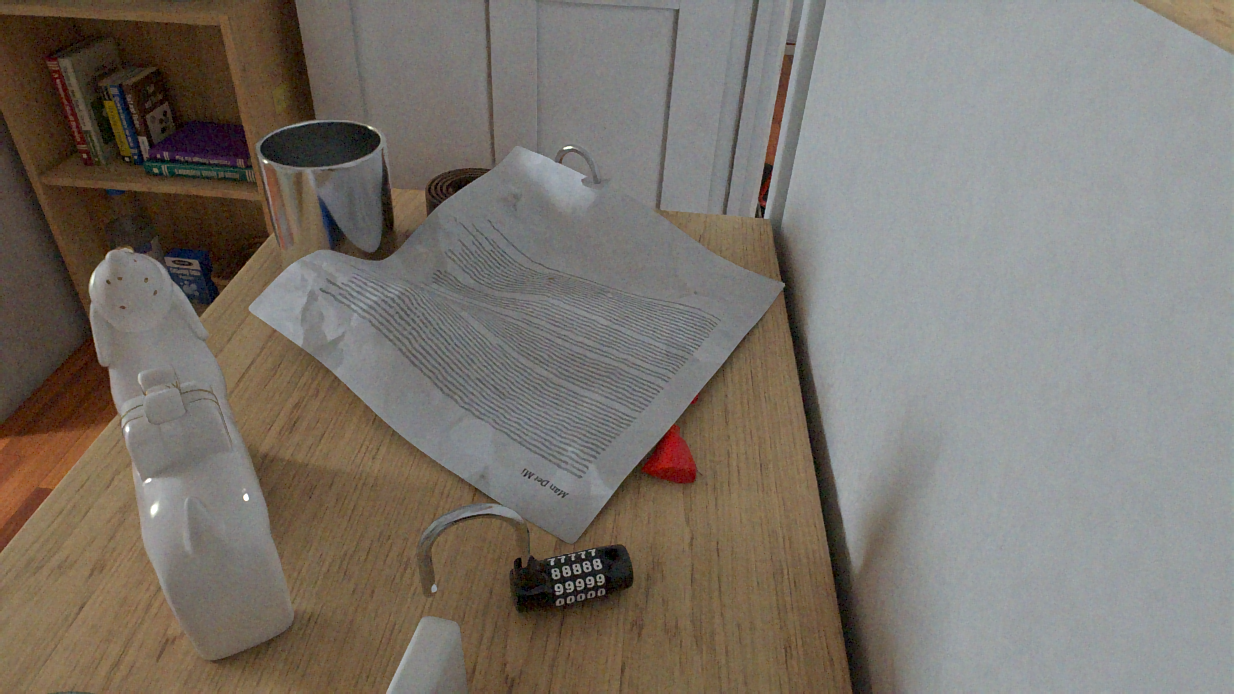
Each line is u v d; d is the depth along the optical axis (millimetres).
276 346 567
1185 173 190
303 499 455
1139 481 198
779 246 775
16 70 1522
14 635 375
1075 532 225
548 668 379
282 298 537
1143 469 197
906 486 367
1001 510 272
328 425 505
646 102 1602
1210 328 178
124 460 471
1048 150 260
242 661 372
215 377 420
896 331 401
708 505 468
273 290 541
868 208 472
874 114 475
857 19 536
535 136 1643
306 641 383
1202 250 182
